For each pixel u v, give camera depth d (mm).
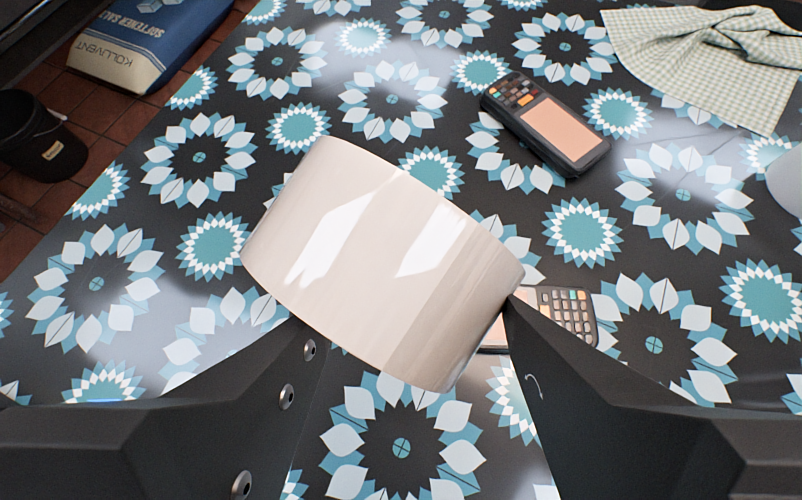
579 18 563
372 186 98
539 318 102
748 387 350
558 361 85
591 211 430
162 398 71
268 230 111
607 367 79
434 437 343
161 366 378
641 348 367
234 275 415
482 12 577
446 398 356
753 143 460
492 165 461
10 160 1200
